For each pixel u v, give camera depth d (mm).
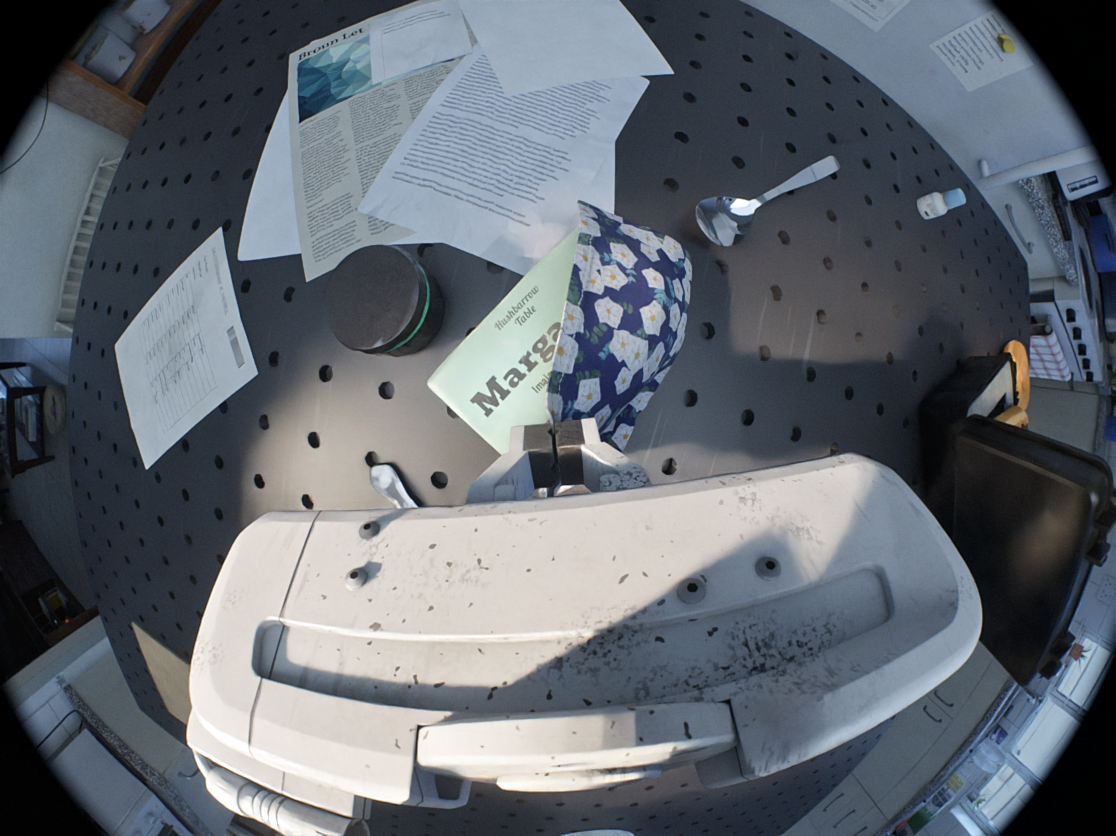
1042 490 99
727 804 347
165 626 270
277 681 56
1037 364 504
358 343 190
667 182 249
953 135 256
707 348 259
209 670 52
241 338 240
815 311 259
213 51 182
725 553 75
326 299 186
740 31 219
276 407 249
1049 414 633
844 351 265
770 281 255
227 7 165
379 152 228
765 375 264
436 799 53
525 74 222
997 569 147
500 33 214
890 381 271
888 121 235
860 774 923
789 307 258
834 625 57
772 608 64
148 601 265
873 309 261
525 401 192
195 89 191
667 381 261
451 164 230
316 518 95
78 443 234
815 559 68
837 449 278
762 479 91
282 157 220
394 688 58
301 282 239
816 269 255
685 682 56
